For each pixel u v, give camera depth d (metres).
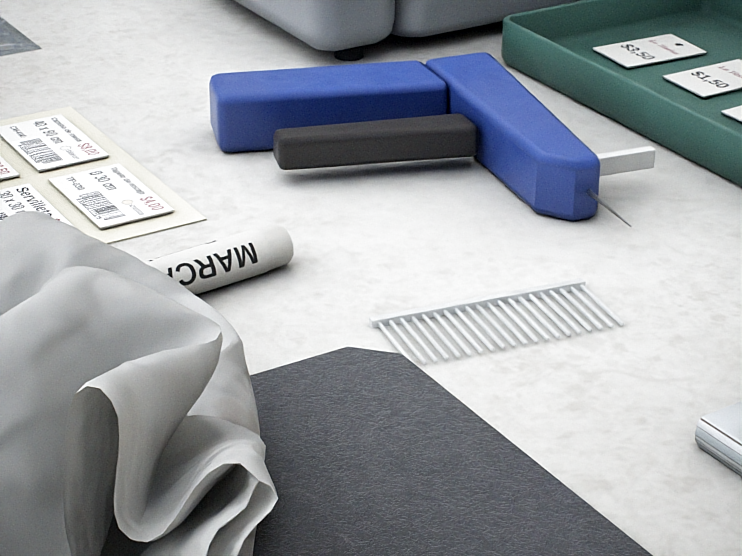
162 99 0.743
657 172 0.680
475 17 0.806
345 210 0.645
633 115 0.711
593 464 0.494
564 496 0.475
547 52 0.753
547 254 0.614
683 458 0.497
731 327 0.568
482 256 0.612
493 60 0.718
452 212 0.644
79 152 0.684
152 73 0.771
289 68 0.779
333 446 0.496
